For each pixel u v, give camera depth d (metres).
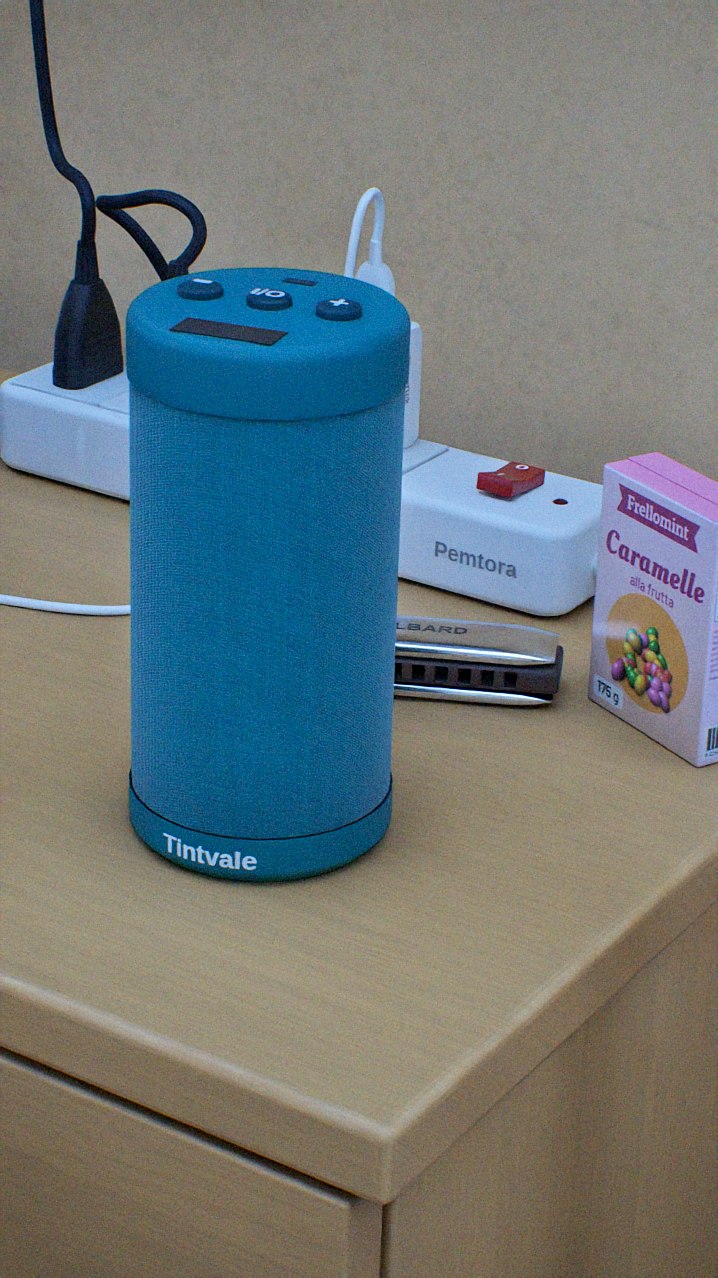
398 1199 0.699
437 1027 0.708
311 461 0.721
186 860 0.775
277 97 1.118
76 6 1.160
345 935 0.750
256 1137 0.688
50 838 0.796
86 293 1.045
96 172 1.185
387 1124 0.667
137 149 1.168
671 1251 0.893
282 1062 0.690
